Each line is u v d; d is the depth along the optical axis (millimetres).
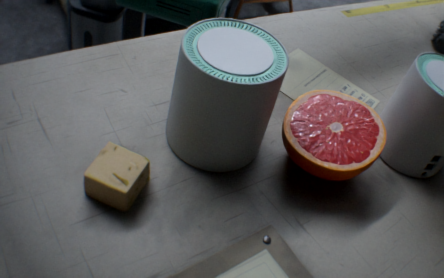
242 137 383
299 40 644
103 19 777
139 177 345
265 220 383
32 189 329
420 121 440
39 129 378
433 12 913
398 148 470
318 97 456
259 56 374
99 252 309
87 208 335
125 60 493
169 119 404
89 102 425
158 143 414
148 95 461
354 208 424
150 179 379
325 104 451
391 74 649
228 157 396
